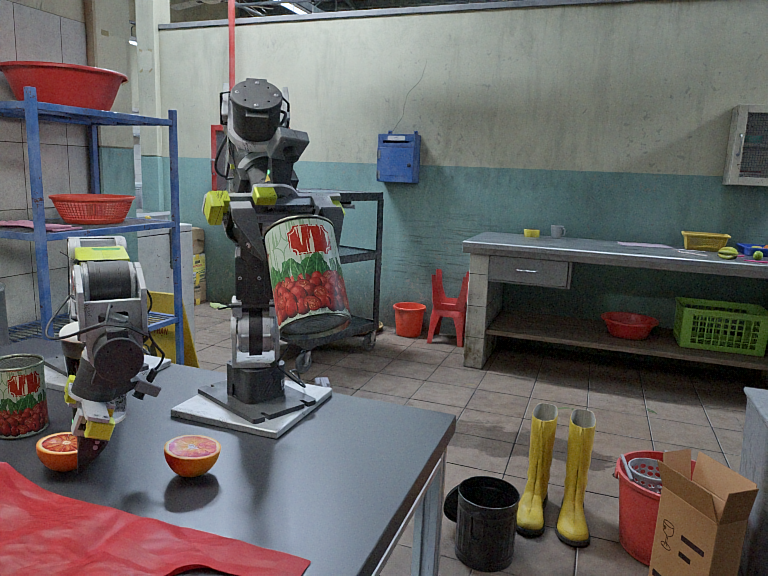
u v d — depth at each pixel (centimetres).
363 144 434.6
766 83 339.4
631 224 378.9
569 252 325.5
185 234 337.5
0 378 82.8
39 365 86.2
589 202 385.7
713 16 343.0
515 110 392.2
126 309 73.2
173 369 117.0
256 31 449.6
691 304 358.9
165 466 79.3
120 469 77.9
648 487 180.8
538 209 398.0
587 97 375.1
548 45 378.0
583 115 377.8
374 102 426.0
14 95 210.5
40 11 216.4
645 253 321.4
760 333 321.4
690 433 278.7
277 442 87.7
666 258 308.4
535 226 400.7
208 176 487.8
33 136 170.6
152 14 474.4
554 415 210.9
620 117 370.3
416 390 321.6
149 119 214.0
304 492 74.3
